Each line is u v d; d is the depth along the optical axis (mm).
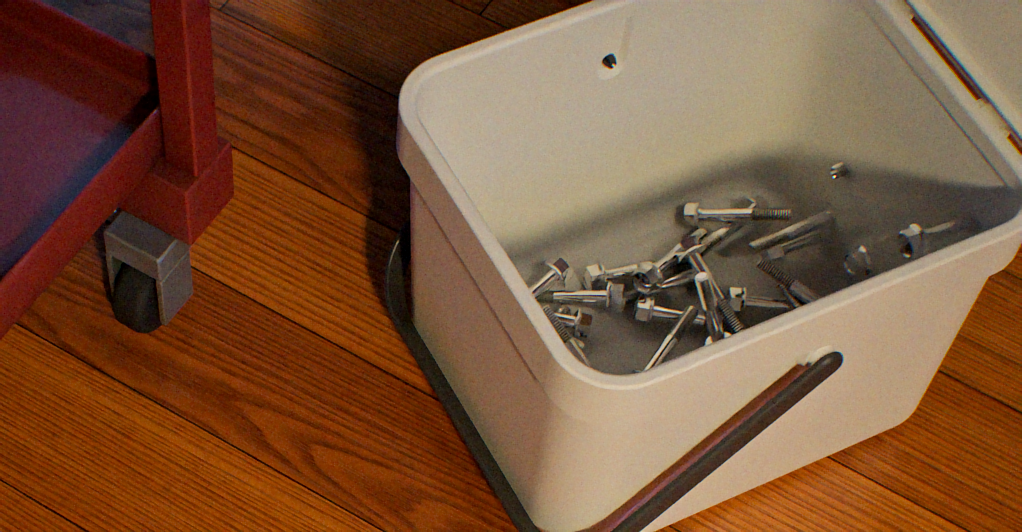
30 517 1010
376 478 1024
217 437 1036
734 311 1064
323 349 1062
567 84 969
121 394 1047
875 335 912
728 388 885
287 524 1010
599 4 933
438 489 1021
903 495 1023
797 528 1013
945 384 1057
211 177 979
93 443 1032
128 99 977
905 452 1036
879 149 993
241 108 1143
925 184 967
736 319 1054
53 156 959
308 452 1031
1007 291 1087
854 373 940
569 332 1067
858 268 1043
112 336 1065
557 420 884
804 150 1062
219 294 1079
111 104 975
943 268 867
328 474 1025
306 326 1069
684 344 1064
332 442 1034
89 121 970
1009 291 1087
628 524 931
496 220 1036
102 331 1066
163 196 977
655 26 963
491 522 1012
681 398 855
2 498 1016
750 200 1091
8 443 1031
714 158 1083
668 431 896
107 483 1020
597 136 1016
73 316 1071
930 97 934
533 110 974
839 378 937
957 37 915
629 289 1081
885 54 955
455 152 973
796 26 1004
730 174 1103
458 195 877
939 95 922
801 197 1085
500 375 932
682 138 1053
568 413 857
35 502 1015
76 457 1028
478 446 993
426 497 1019
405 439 1035
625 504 948
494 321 907
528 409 913
